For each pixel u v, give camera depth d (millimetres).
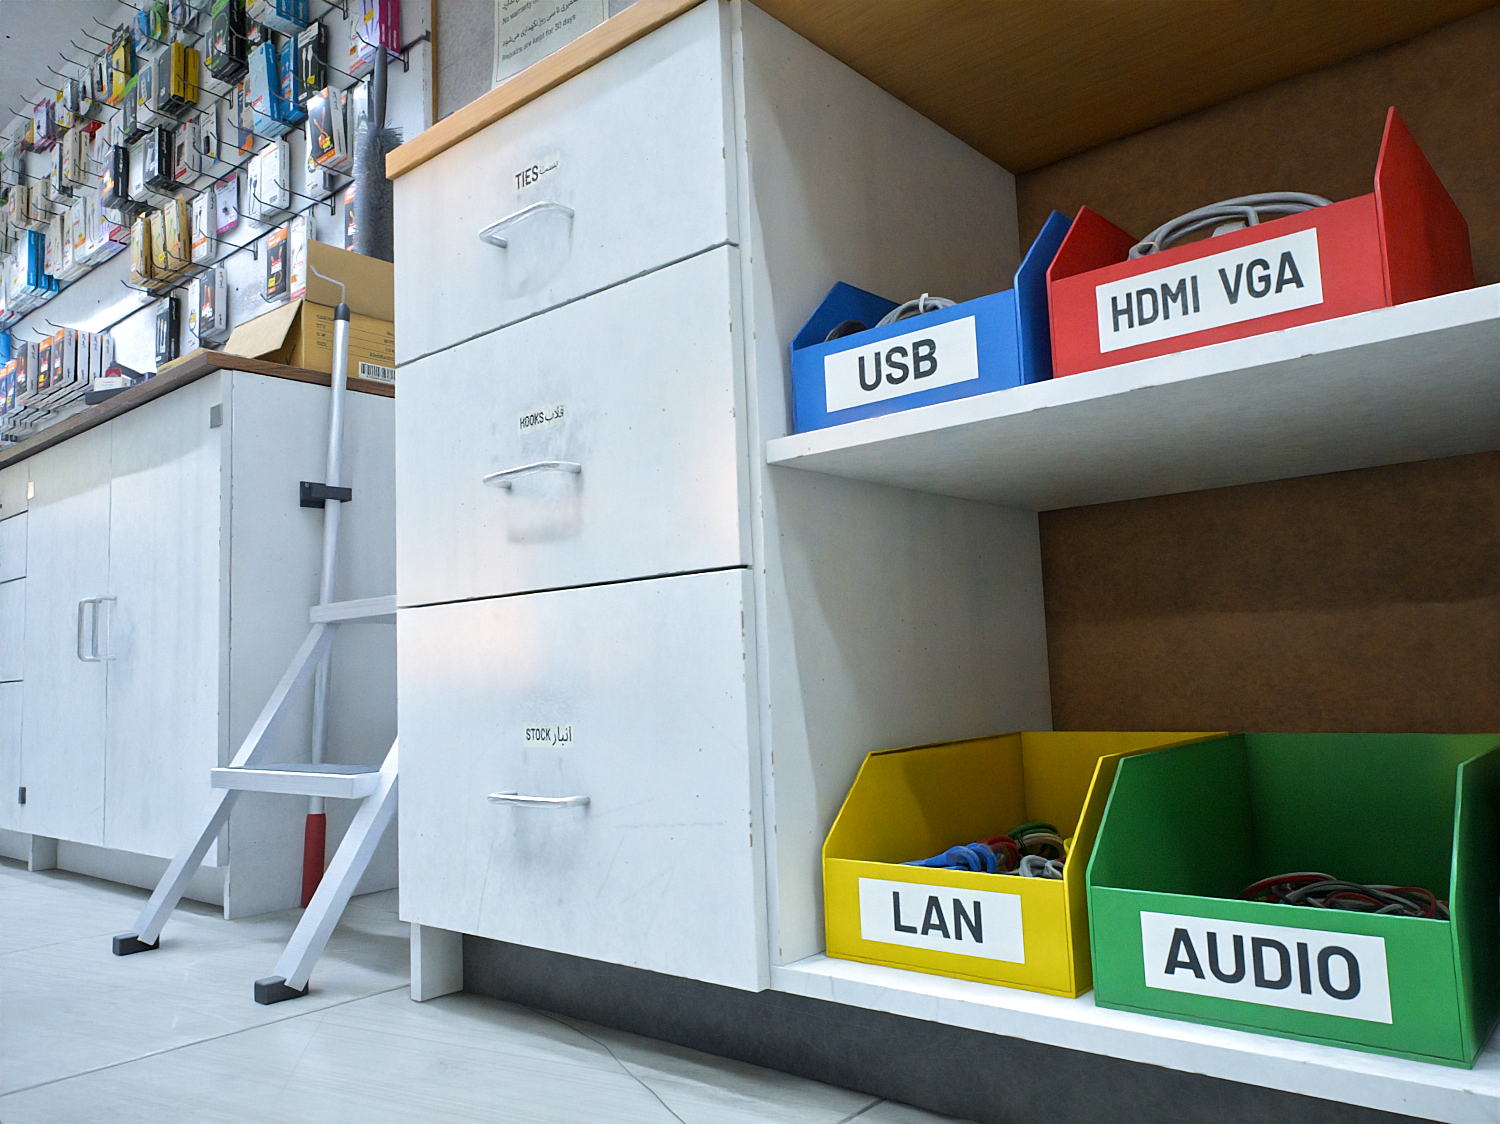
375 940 1412
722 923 853
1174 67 1057
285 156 2368
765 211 912
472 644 1080
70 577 2003
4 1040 1059
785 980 831
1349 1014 613
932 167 1132
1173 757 841
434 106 2079
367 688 1772
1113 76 1068
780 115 941
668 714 902
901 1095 816
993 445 846
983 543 1135
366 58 2122
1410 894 881
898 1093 818
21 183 3533
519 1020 1057
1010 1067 762
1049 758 1095
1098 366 734
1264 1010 642
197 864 1455
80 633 1870
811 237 958
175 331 2704
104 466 1925
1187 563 1127
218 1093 897
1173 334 702
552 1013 1075
